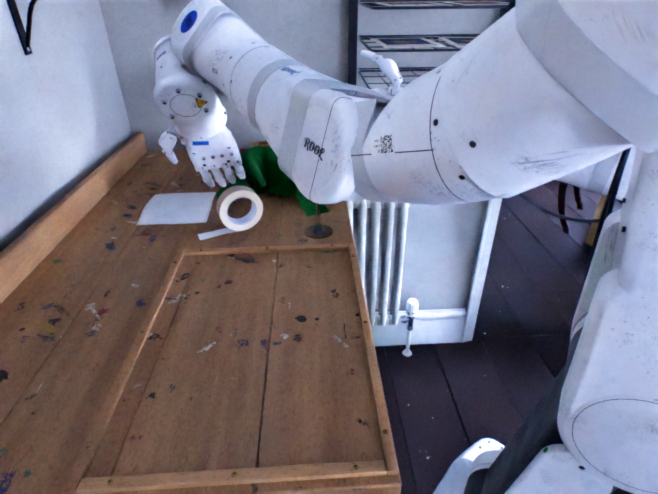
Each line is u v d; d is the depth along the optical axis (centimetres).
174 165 122.2
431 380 167.0
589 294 54.6
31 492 43.2
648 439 42.5
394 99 27.9
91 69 109.6
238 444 47.5
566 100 19.1
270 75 40.4
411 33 123.3
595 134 19.6
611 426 44.0
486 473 77.4
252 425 49.6
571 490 54.9
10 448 47.3
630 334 38.7
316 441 47.8
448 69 24.2
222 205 84.5
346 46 124.0
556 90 19.1
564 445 53.4
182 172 117.5
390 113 27.6
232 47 46.1
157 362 58.0
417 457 139.8
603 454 46.0
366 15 120.3
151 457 46.3
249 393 53.5
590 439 46.0
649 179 36.8
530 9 19.3
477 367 172.6
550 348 181.4
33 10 87.1
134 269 77.2
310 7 118.4
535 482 57.5
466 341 184.8
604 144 20.0
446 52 126.5
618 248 44.8
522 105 20.4
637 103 17.6
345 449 46.9
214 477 43.6
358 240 147.5
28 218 83.2
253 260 79.5
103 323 64.8
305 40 122.6
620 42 16.8
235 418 50.4
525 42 19.5
